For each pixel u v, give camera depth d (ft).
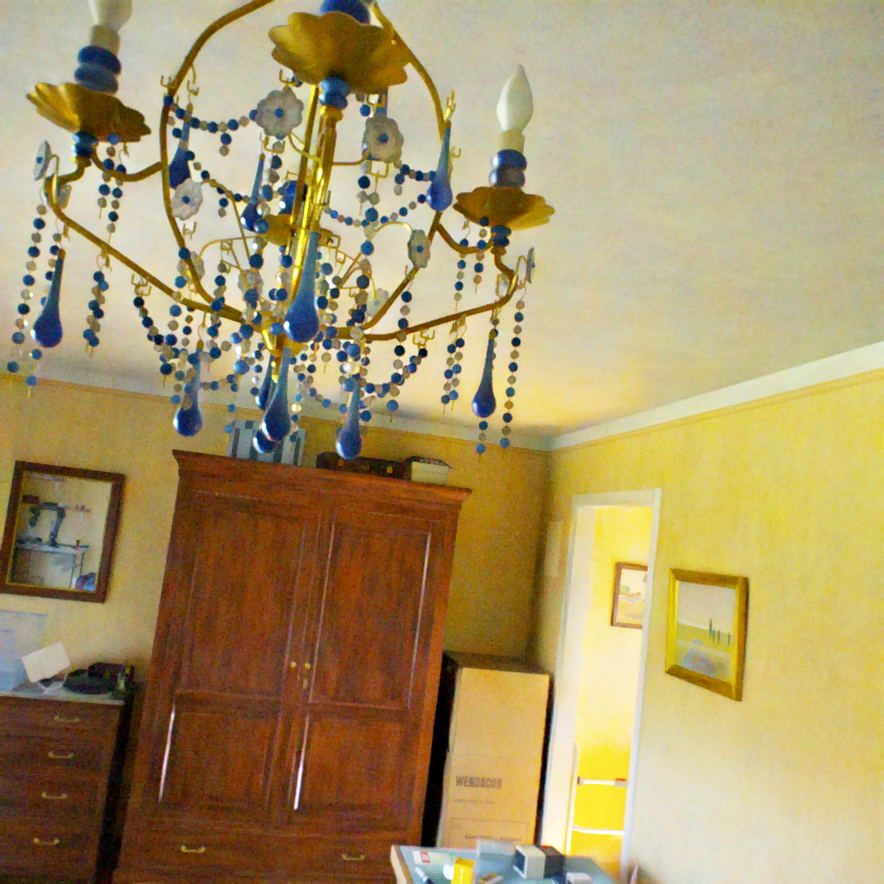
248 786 13.185
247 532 13.533
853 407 7.788
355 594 13.782
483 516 16.252
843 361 8.016
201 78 4.380
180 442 15.263
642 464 12.168
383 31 1.683
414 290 7.686
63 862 12.867
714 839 9.025
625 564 16.619
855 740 7.158
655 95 4.027
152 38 4.060
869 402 7.583
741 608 8.977
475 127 4.546
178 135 2.332
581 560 14.436
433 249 6.539
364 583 13.828
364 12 1.774
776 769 8.153
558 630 14.608
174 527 13.309
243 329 1.636
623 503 12.643
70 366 14.690
